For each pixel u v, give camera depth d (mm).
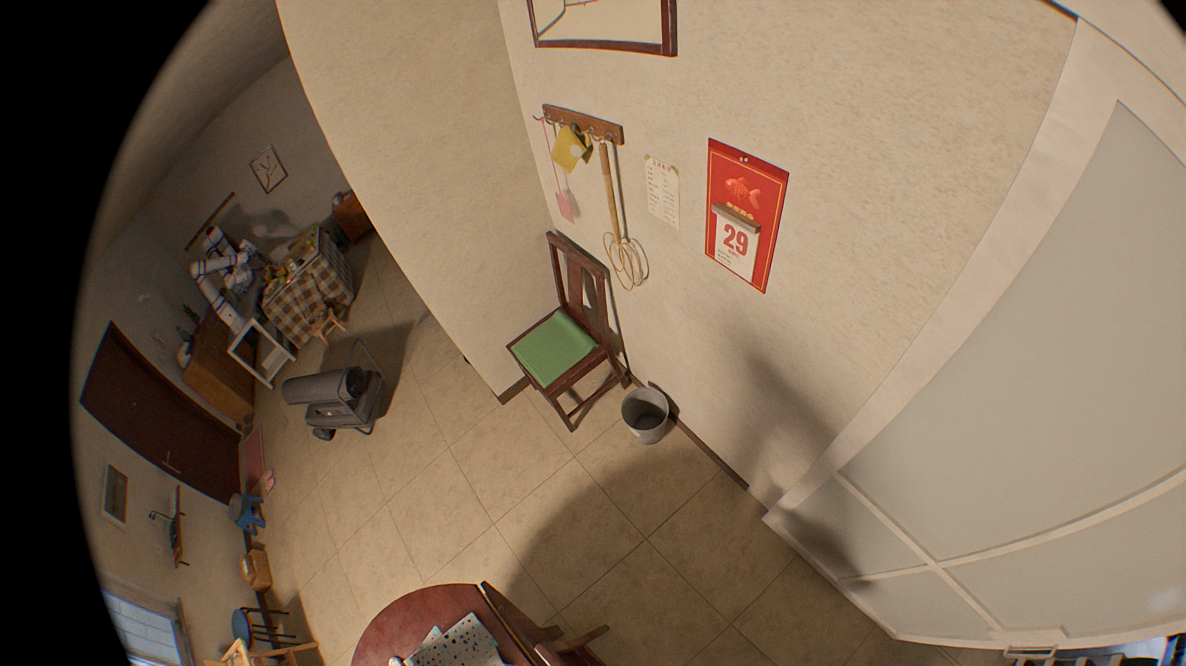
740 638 1586
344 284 2572
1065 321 322
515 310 1835
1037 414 428
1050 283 317
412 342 2488
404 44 613
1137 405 256
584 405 2048
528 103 1056
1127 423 279
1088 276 263
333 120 619
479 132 1072
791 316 865
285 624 1324
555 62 795
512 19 741
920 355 560
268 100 1328
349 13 378
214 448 1576
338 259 2665
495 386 2074
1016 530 571
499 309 1750
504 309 1775
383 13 468
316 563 1613
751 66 481
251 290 2048
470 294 1559
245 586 1227
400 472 1982
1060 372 362
